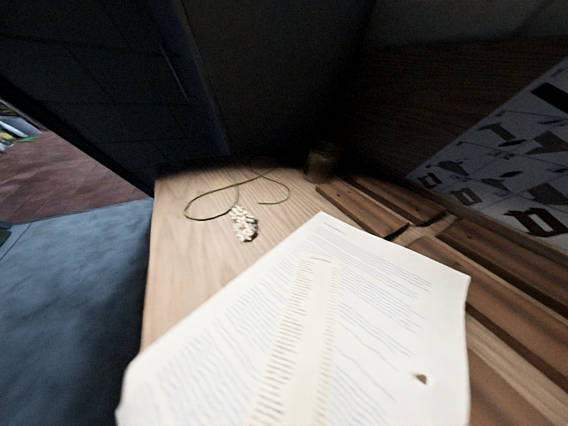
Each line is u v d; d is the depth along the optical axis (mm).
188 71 435
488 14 242
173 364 116
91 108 684
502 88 235
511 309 154
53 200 1218
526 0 215
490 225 257
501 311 152
